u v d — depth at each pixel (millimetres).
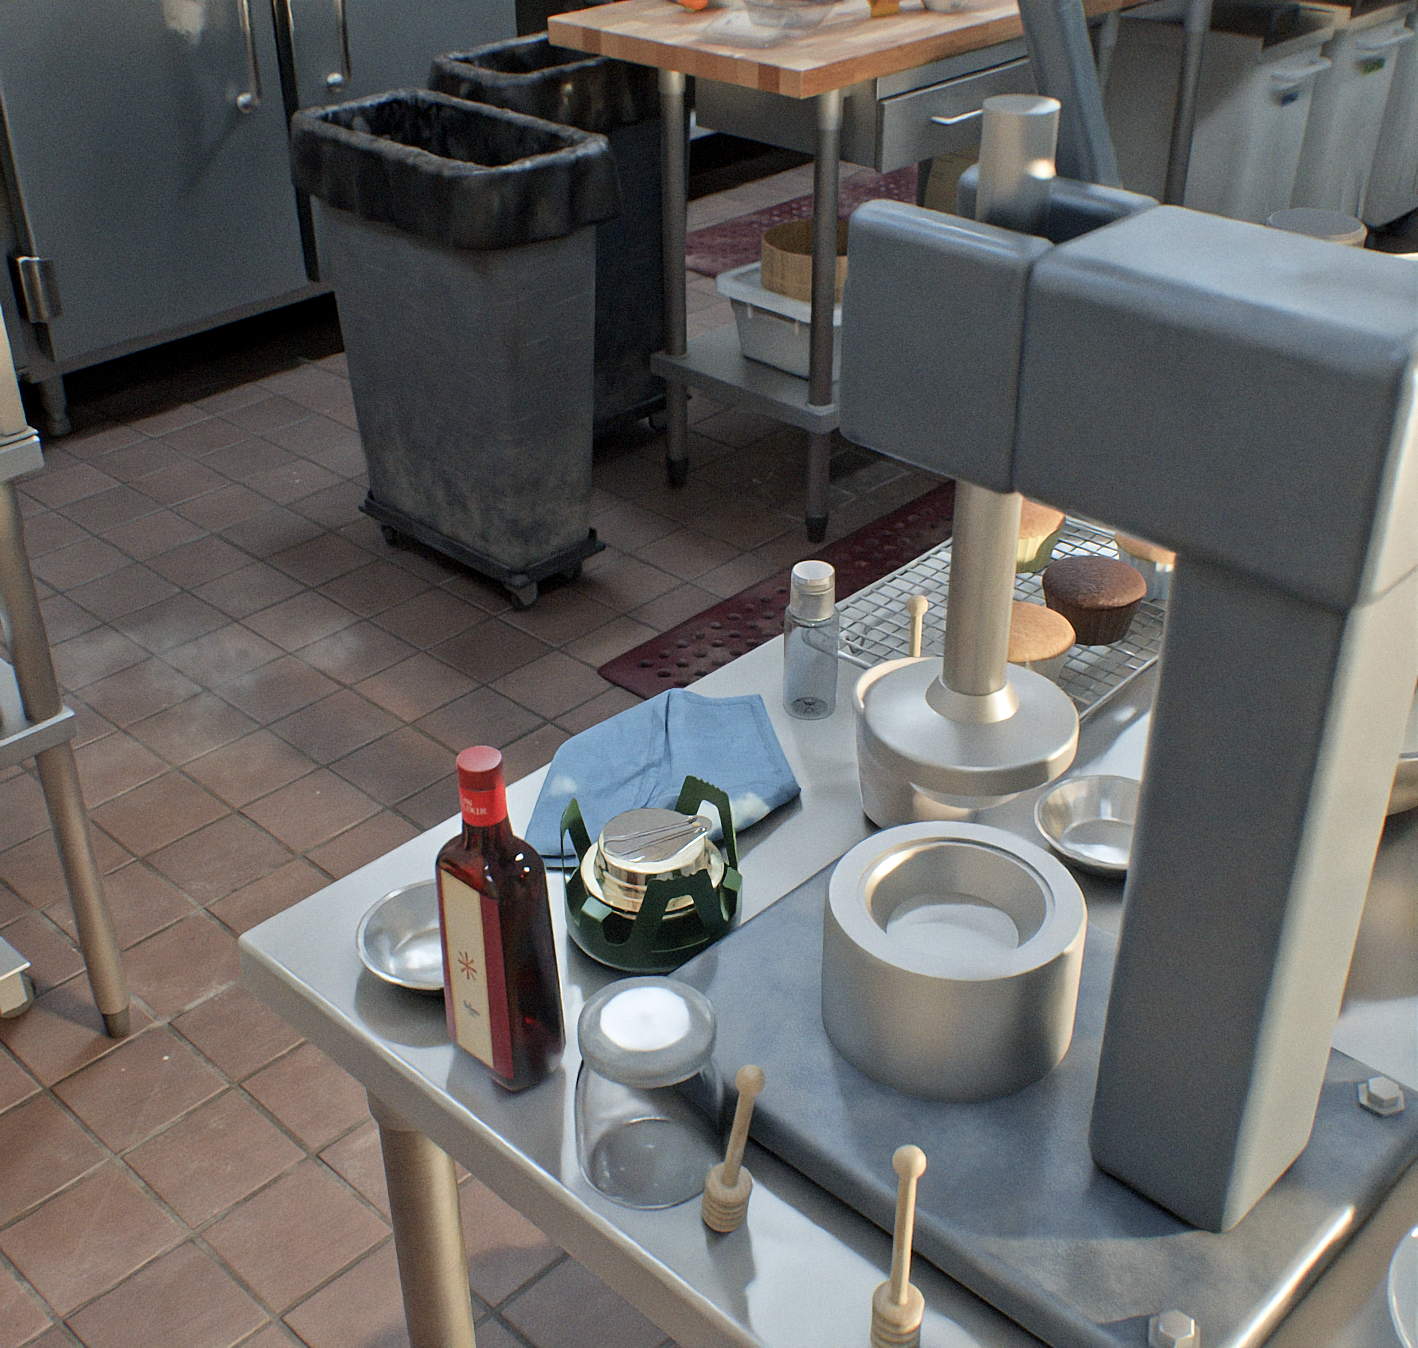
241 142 3690
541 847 998
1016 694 763
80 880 2060
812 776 1072
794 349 3256
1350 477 550
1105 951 893
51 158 3407
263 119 3708
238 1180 1997
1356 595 568
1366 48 4041
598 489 3511
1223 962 669
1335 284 572
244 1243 1922
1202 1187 722
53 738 1955
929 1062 796
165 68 3511
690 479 3543
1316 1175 767
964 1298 745
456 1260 1072
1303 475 561
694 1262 763
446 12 3944
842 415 692
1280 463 565
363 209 2830
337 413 3846
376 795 2631
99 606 3128
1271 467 568
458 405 2929
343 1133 2058
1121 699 1142
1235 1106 694
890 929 834
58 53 3344
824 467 3218
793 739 1106
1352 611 574
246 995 2260
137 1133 2060
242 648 2999
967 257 621
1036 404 624
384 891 982
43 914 2405
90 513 3443
